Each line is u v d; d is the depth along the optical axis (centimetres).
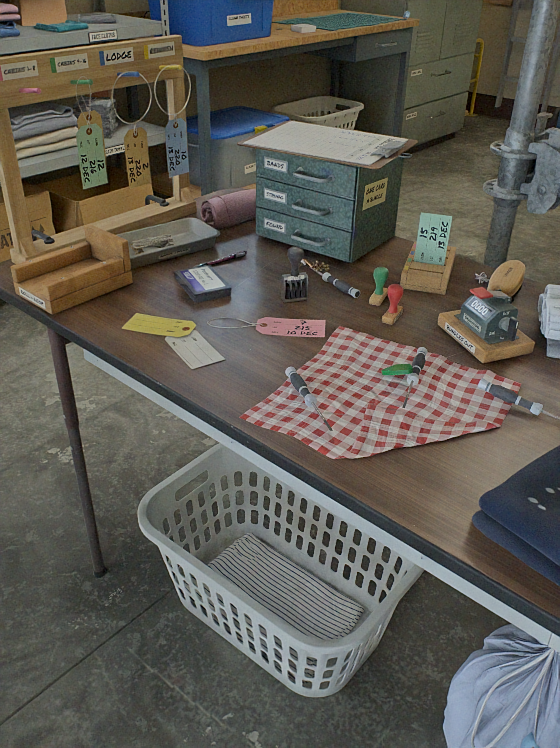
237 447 103.0
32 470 201.0
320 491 91.6
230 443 103.8
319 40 338.0
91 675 147.7
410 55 419.7
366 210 142.1
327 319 126.1
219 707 142.3
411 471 92.2
